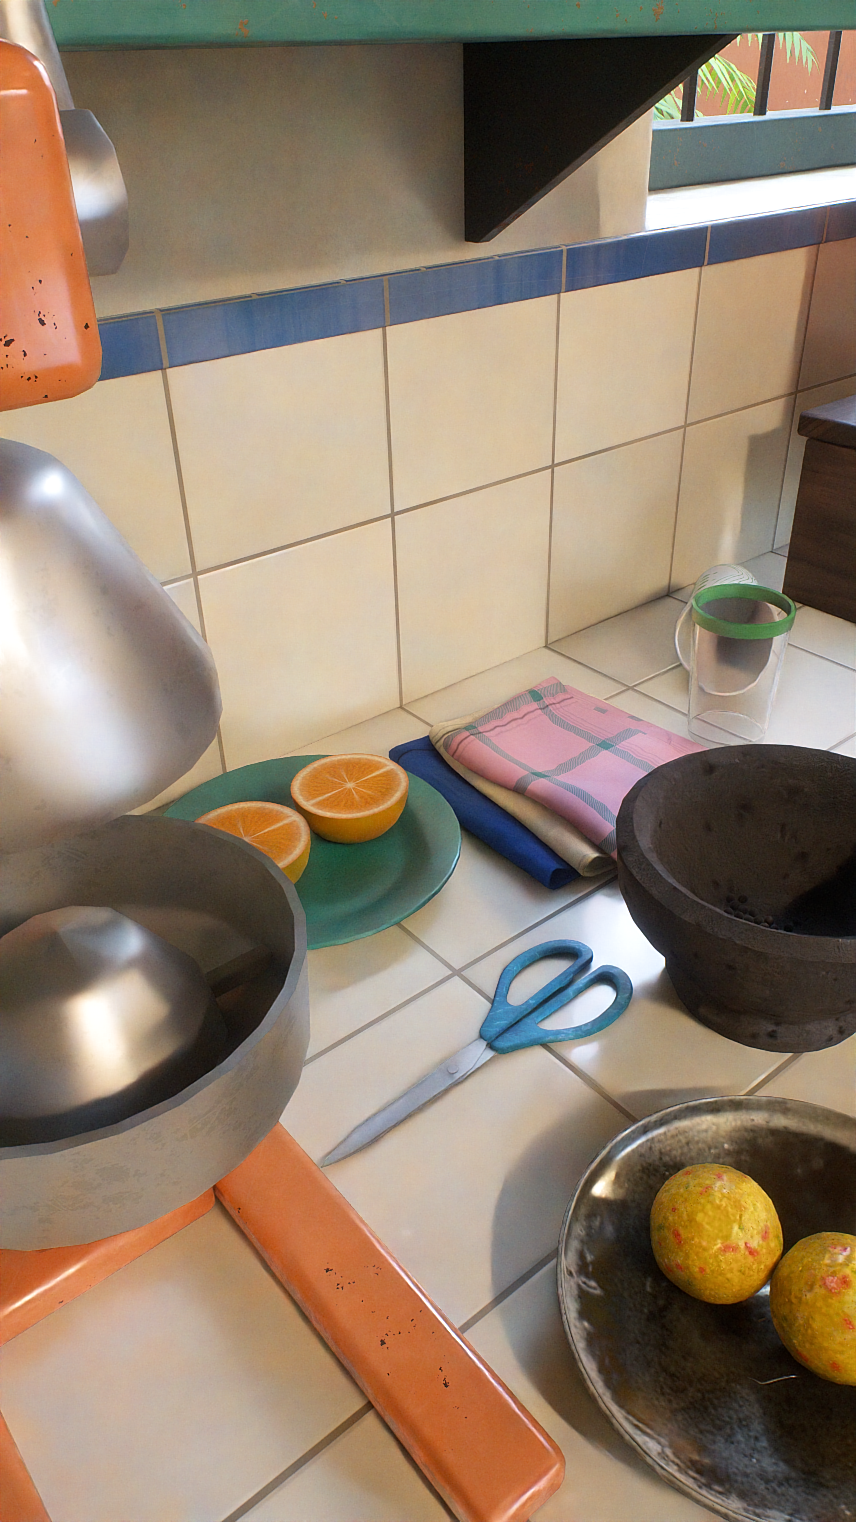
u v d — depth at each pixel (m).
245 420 0.642
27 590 0.195
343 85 0.604
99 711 0.203
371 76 0.613
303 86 0.591
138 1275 0.443
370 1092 0.518
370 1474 0.379
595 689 0.838
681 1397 0.391
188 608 0.670
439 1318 0.405
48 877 0.323
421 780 0.704
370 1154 0.489
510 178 0.646
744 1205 0.405
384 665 0.793
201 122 0.565
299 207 0.617
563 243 0.748
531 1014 0.551
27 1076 0.256
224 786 0.710
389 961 0.593
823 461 0.888
